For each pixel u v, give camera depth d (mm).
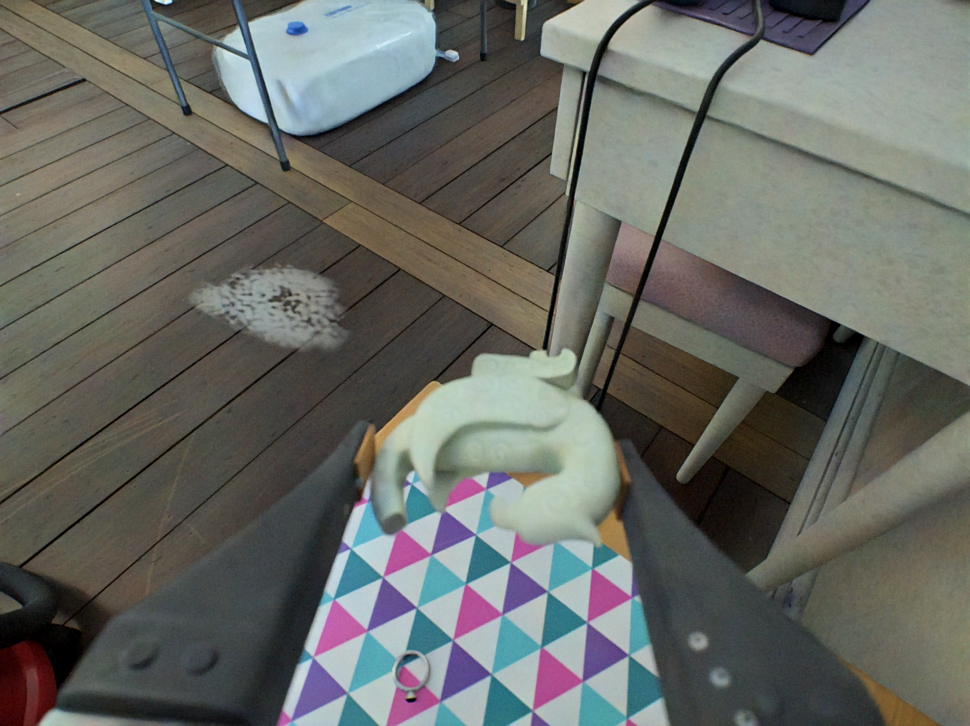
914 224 312
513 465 134
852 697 79
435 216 1416
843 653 526
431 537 334
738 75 323
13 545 871
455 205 1447
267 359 1117
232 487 942
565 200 1470
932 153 277
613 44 347
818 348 604
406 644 297
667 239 429
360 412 1043
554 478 125
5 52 1976
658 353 1148
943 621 414
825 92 313
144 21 2160
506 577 320
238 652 81
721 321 646
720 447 1012
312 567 100
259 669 81
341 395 1066
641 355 1144
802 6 369
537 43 2086
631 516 121
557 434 130
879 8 401
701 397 1082
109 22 2151
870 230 329
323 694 281
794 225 357
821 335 600
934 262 317
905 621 461
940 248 311
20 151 1570
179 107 1738
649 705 281
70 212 1400
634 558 116
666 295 668
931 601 443
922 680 396
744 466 989
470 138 1652
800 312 614
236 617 86
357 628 301
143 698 74
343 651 294
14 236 1338
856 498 498
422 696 282
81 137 1622
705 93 321
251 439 1002
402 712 277
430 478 129
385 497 131
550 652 296
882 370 935
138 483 943
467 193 1481
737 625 89
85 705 76
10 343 1128
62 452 976
